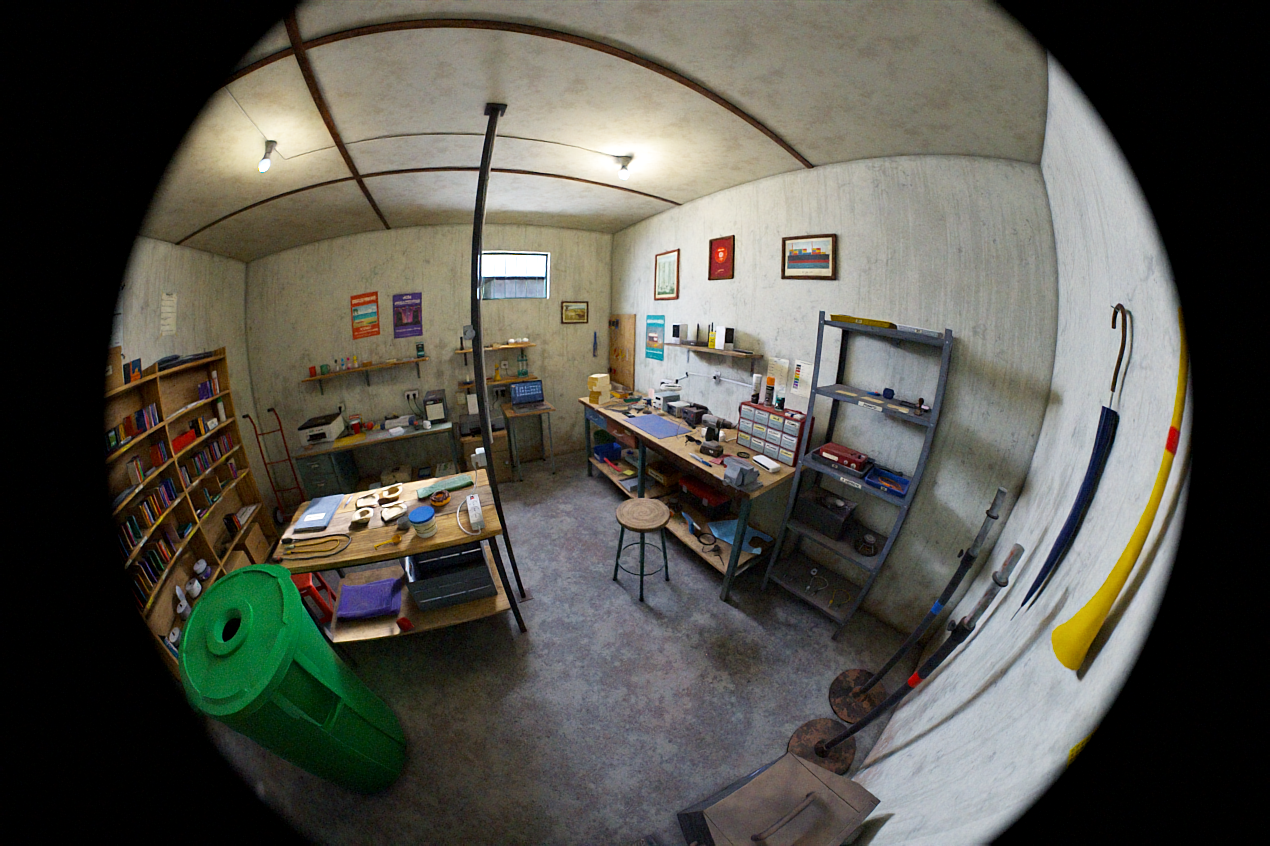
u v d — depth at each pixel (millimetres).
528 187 1744
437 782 421
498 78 595
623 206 2285
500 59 490
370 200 1212
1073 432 305
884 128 676
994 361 759
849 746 625
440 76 469
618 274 3194
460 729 718
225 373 755
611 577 1826
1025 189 343
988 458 825
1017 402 680
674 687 1101
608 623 1474
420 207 1641
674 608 1595
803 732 768
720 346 2026
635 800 551
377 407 2261
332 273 1627
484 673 1045
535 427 3327
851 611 1173
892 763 349
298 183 589
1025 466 651
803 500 1486
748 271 1846
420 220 1897
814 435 1666
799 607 1526
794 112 802
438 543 968
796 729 801
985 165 466
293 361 1578
